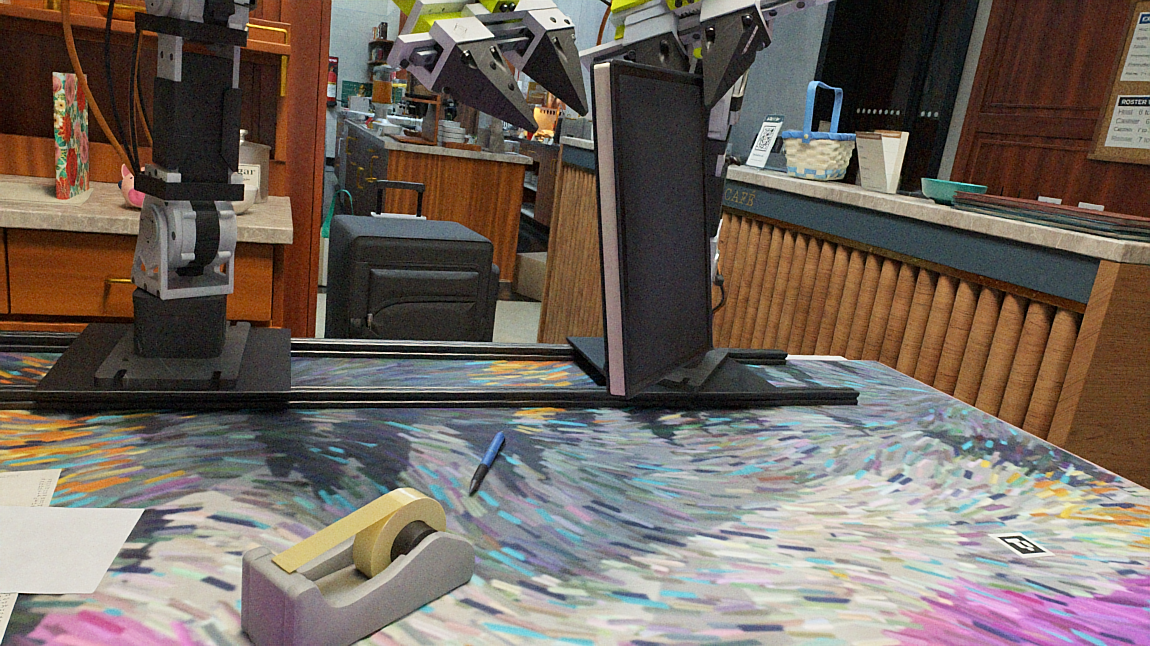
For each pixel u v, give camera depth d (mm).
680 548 641
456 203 4719
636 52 596
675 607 559
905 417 1051
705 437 887
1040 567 687
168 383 759
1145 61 3110
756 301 1963
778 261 1891
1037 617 607
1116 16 3245
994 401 1310
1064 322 1190
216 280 847
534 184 8741
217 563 540
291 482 664
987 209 1343
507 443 801
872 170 1694
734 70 563
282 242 1365
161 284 781
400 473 706
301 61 1698
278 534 585
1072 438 1175
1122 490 892
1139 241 1162
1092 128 3320
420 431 802
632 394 498
